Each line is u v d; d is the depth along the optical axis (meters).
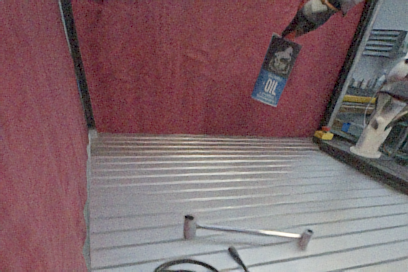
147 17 0.846
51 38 0.499
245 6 0.915
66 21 0.769
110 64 0.893
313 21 0.679
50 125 0.357
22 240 0.184
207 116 1.128
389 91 0.652
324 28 1.043
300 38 1.036
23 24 0.298
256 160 0.981
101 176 0.721
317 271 0.503
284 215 0.677
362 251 0.577
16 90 0.233
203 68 0.994
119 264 0.457
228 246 0.533
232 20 0.927
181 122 1.113
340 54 1.135
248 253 0.522
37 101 0.320
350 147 1.117
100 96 0.950
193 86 1.025
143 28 0.861
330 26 1.048
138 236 0.525
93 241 0.496
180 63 0.965
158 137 1.067
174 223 0.577
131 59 0.908
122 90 0.956
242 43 0.987
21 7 0.296
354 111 2.199
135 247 0.496
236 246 0.536
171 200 0.658
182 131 1.140
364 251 0.578
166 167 0.825
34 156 0.256
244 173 0.871
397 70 0.869
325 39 1.074
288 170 0.934
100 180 0.701
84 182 0.617
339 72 1.191
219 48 0.969
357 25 1.080
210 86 1.050
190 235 0.528
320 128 1.343
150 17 0.847
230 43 0.972
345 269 0.527
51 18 0.571
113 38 0.852
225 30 0.938
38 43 0.395
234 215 0.635
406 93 0.632
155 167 0.815
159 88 0.988
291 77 1.129
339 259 0.543
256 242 0.556
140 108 1.019
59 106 0.470
